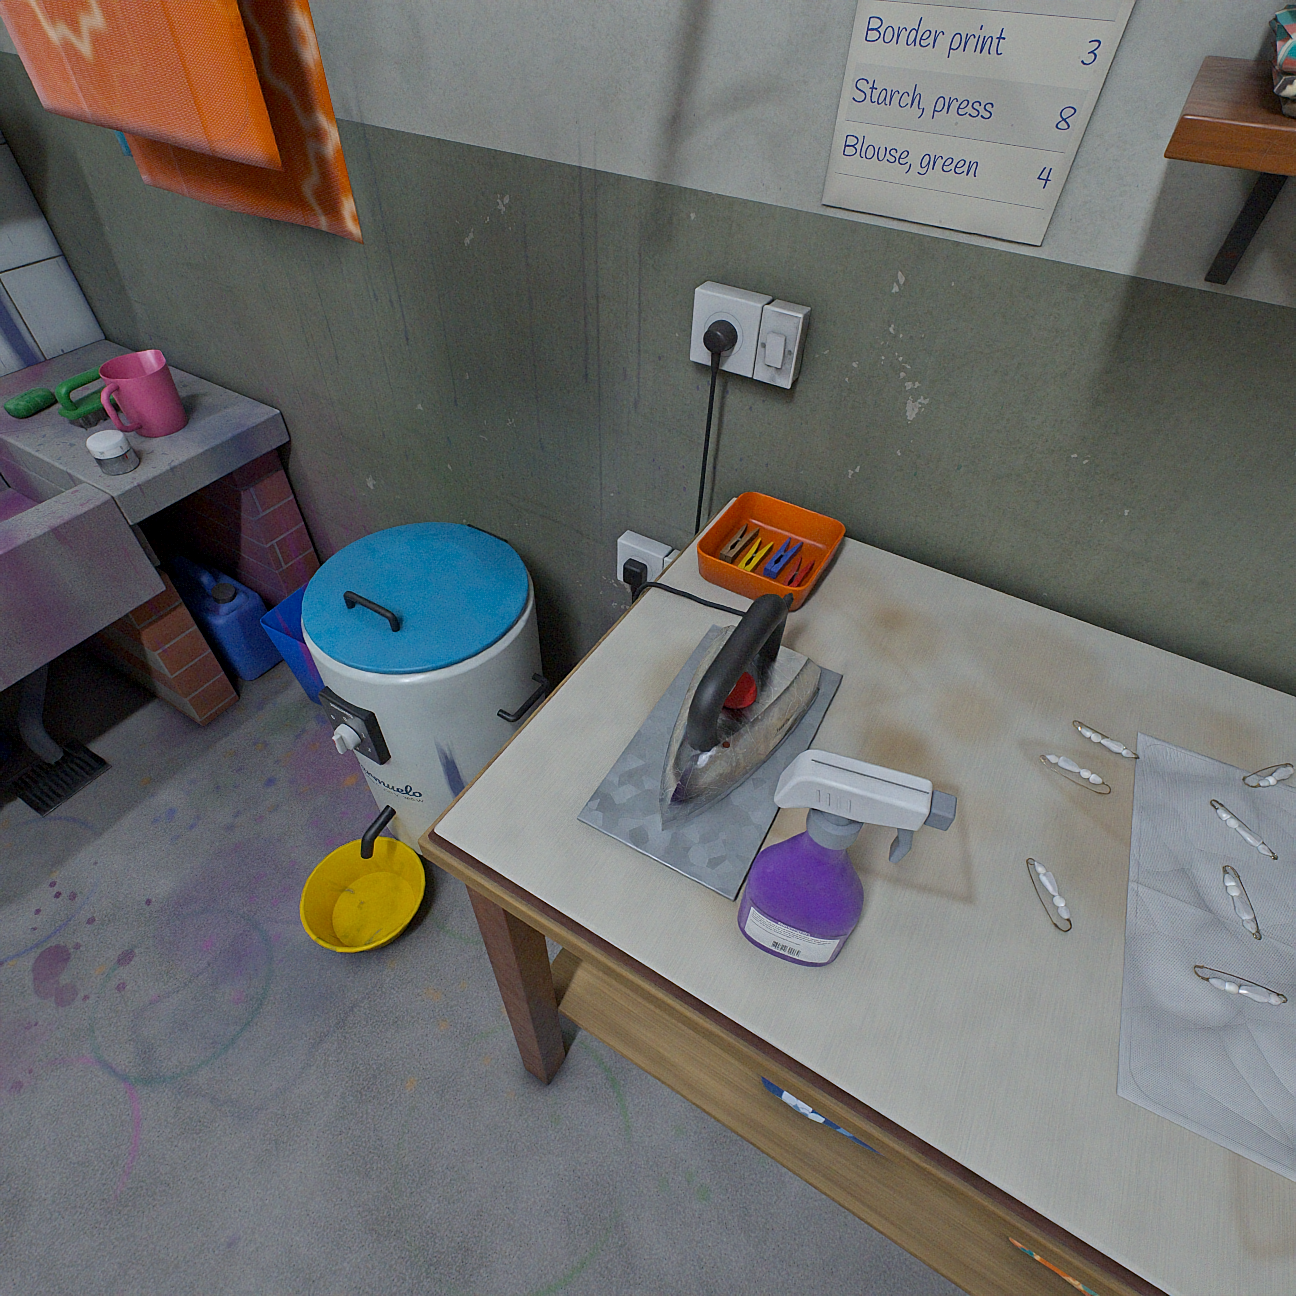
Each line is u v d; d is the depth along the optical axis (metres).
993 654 0.799
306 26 0.403
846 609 0.844
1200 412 0.672
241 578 1.824
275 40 0.422
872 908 0.595
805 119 0.693
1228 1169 0.478
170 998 1.277
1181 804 0.671
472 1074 1.208
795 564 0.874
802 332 0.803
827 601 0.852
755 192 0.756
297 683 1.782
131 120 0.460
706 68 0.710
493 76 0.825
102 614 1.327
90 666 1.802
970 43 0.596
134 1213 1.072
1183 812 0.665
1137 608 0.814
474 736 1.148
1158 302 0.638
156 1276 1.024
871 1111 0.503
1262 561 0.720
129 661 1.666
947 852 0.632
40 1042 1.224
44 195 1.451
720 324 0.821
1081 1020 0.540
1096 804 0.670
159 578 1.394
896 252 0.722
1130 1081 0.512
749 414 0.920
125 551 1.318
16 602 1.197
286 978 1.305
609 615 1.328
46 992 1.278
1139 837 0.646
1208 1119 0.497
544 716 0.723
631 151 0.796
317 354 1.306
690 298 0.866
